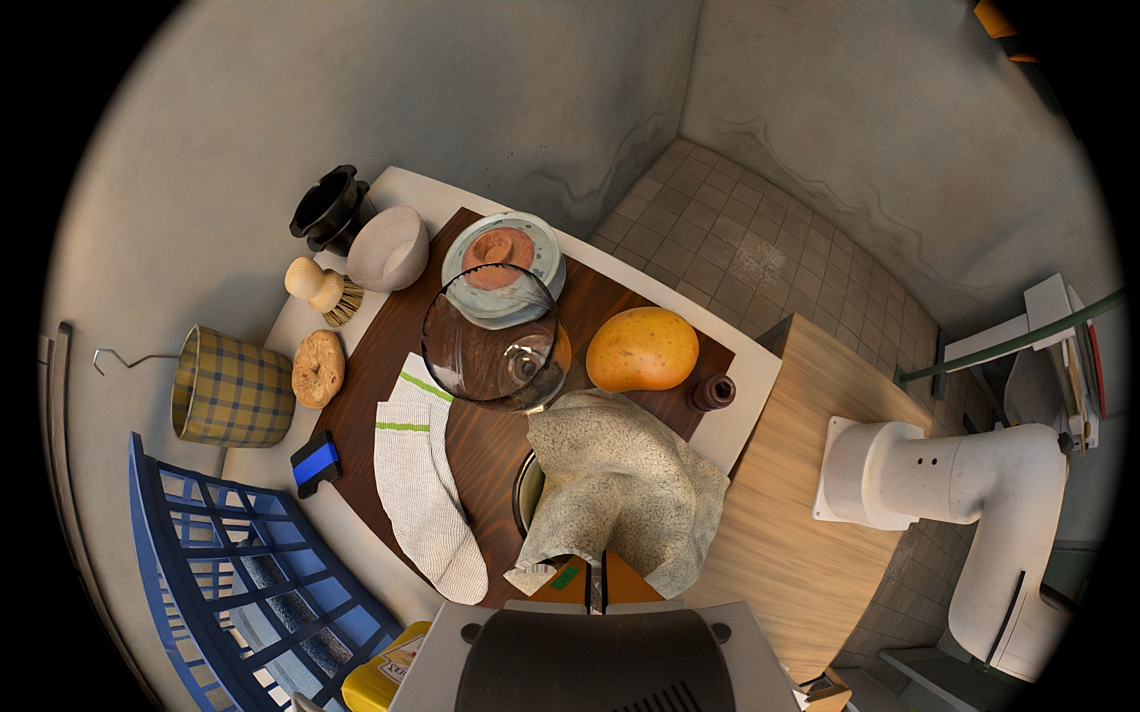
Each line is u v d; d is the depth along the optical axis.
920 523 0.860
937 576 0.743
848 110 0.669
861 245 1.196
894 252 1.046
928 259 0.884
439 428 0.260
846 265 1.180
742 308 1.157
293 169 0.222
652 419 0.167
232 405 0.181
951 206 0.582
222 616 0.193
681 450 0.244
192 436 0.136
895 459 0.196
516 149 0.579
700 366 0.263
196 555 0.073
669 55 0.755
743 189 1.293
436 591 0.230
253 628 0.145
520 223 0.242
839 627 0.235
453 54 0.291
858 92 0.564
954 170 0.455
